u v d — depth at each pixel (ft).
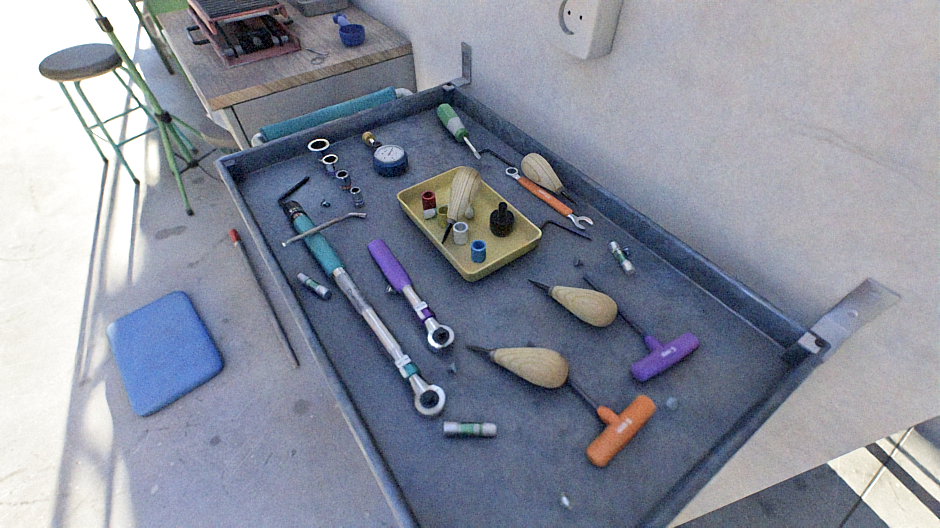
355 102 2.658
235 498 3.709
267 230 2.013
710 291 1.740
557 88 2.132
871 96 1.160
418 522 1.212
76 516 3.624
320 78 2.921
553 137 2.326
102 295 5.195
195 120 7.896
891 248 1.279
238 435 4.068
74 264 5.535
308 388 4.381
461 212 1.891
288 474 3.836
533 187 2.178
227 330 4.852
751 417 1.289
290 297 1.591
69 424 4.147
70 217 6.138
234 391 4.364
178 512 3.640
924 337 1.313
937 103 1.062
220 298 5.155
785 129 1.370
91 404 4.280
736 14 1.337
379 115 2.557
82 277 5.387
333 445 4.002
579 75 1.976
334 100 3.080
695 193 1.751
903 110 1.120
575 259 1.847
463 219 2.043
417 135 2.550
